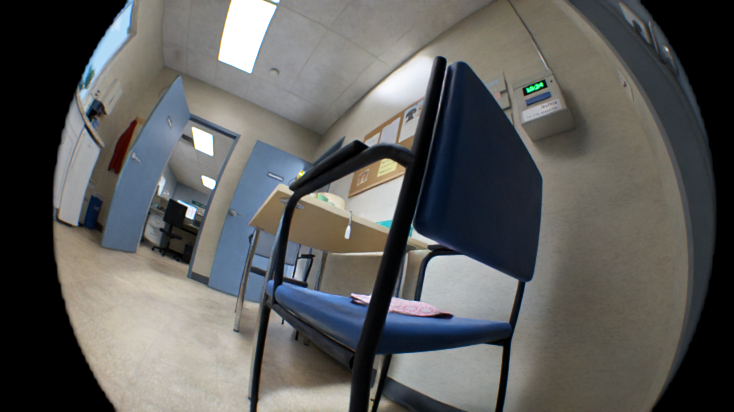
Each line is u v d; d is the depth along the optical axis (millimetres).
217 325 1157
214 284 2286
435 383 749
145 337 493
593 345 390
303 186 472
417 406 748
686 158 144
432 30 1714
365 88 2617
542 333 539
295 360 1106
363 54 2130
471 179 293
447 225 260
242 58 2183
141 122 1859
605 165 516
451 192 265
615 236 446
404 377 873
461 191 277
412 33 1792
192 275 2266
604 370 322
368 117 2298
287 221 528
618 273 407
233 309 1767
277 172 3001
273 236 2016
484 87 342
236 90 2767
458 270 894
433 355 818
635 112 409
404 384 855
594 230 512
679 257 199
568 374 409
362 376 212
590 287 470
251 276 2590
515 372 546
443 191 261
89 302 289
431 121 288
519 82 764
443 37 1687
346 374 1098
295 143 3439
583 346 415
